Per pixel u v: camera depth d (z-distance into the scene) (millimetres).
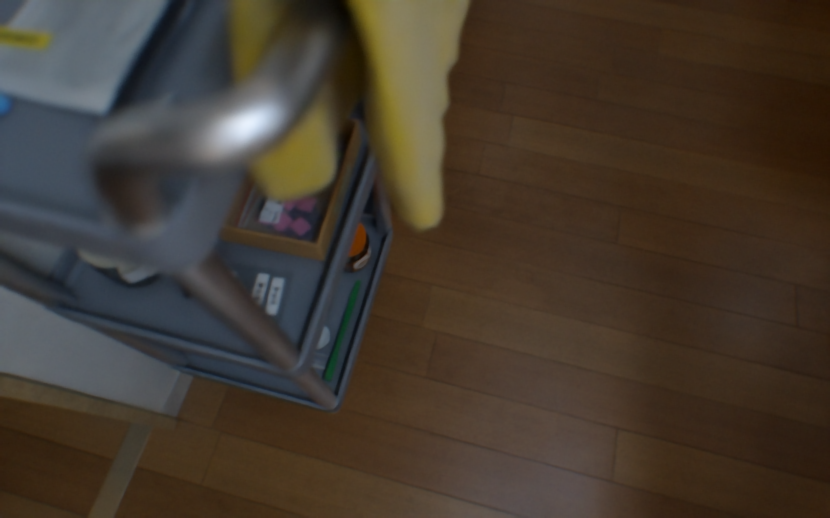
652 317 977
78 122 261
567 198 1081
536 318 976
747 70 1221
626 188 1091
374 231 881
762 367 939
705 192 1087
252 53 197
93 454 878
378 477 864
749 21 1285
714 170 1109
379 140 245
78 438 888
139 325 516
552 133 1148
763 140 1140
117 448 882
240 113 154
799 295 995
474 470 869
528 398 916
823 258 1026
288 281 535
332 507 846
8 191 245
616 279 1008
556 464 872
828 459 876
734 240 1042
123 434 891
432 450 881
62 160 252
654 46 1251
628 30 1272
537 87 1200
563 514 842
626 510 844
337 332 810
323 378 781
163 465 871
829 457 877
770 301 990
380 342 957
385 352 949
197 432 893
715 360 944
